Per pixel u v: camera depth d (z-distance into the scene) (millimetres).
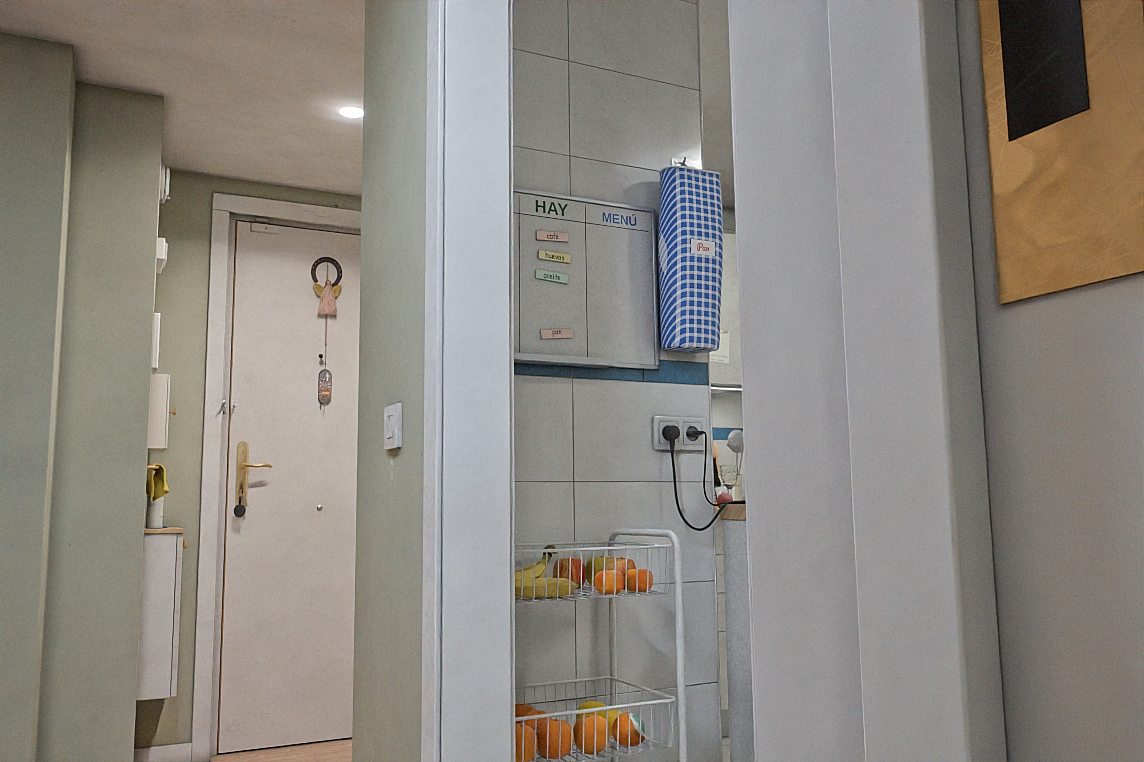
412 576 1688
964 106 197
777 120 253
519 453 2159
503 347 1633
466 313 1610
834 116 216
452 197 1624
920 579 187
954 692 179
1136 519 160
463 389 1591
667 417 2341
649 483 2305
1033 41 181
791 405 242
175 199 3615
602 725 1847
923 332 190
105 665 2709
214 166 3589
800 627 235
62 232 2593
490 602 1566
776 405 248
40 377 2505
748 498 268
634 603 2246
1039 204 178
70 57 2633
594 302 2287
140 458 2816
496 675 1556
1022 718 178
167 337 3542
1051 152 176
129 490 2792
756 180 260
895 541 194
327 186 3827
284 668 3658
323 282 3910
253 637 3621
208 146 3391
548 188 2278
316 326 3875
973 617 180
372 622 1922
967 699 177
